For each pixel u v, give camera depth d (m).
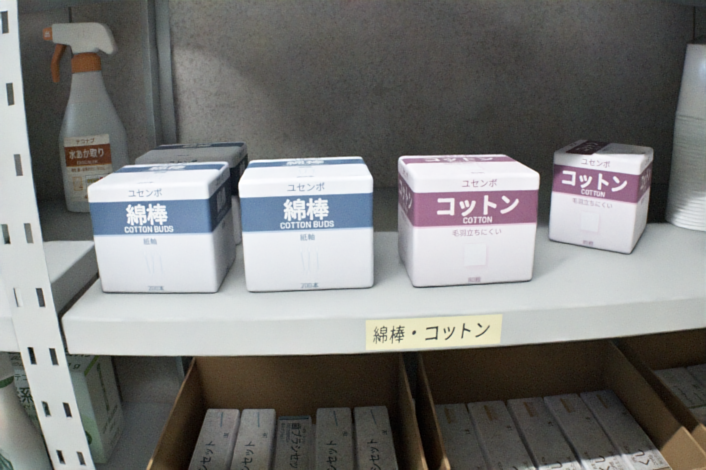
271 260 0.446
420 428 0.755
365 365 0.783
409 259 0.467
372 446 0.666
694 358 0.804
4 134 0.364
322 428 0.703
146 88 0.751
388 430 0.695
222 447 0.665
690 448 0.550
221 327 0.413
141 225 0.436
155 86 0.735
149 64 0.710
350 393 0.796
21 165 0.391
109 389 0.775
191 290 0.451
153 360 0.886
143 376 0.894
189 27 0.743
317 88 0.773
